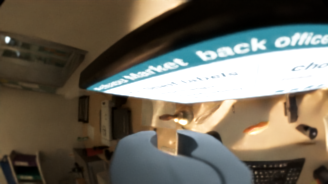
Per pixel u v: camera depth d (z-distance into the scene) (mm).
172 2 190
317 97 182
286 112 255
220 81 128
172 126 535
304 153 181
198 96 244
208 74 105
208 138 84
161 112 583
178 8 53
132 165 51
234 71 94
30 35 177
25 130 725
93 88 151
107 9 193
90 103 1202
